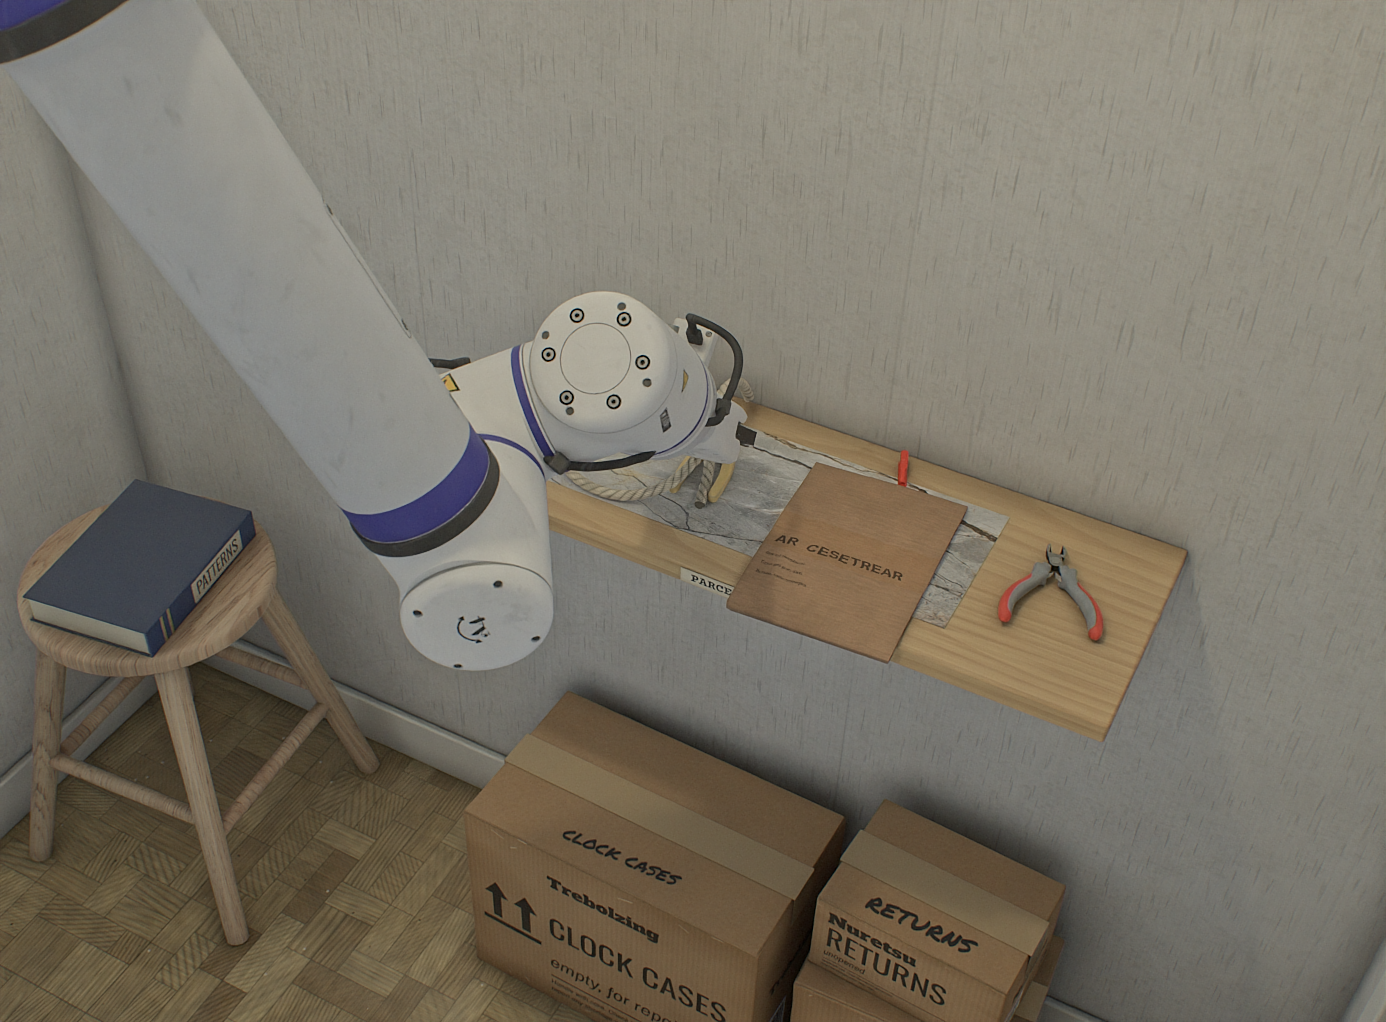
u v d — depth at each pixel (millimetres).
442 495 1026
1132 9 1224
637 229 1574
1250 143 1242
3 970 2055
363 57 1608
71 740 2123
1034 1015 1782
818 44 1365
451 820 2248
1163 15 1216
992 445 1527
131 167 848
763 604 1417
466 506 1040
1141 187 1305
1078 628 1411
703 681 1934
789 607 1415
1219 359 1363
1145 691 1618
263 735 2349
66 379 2035
